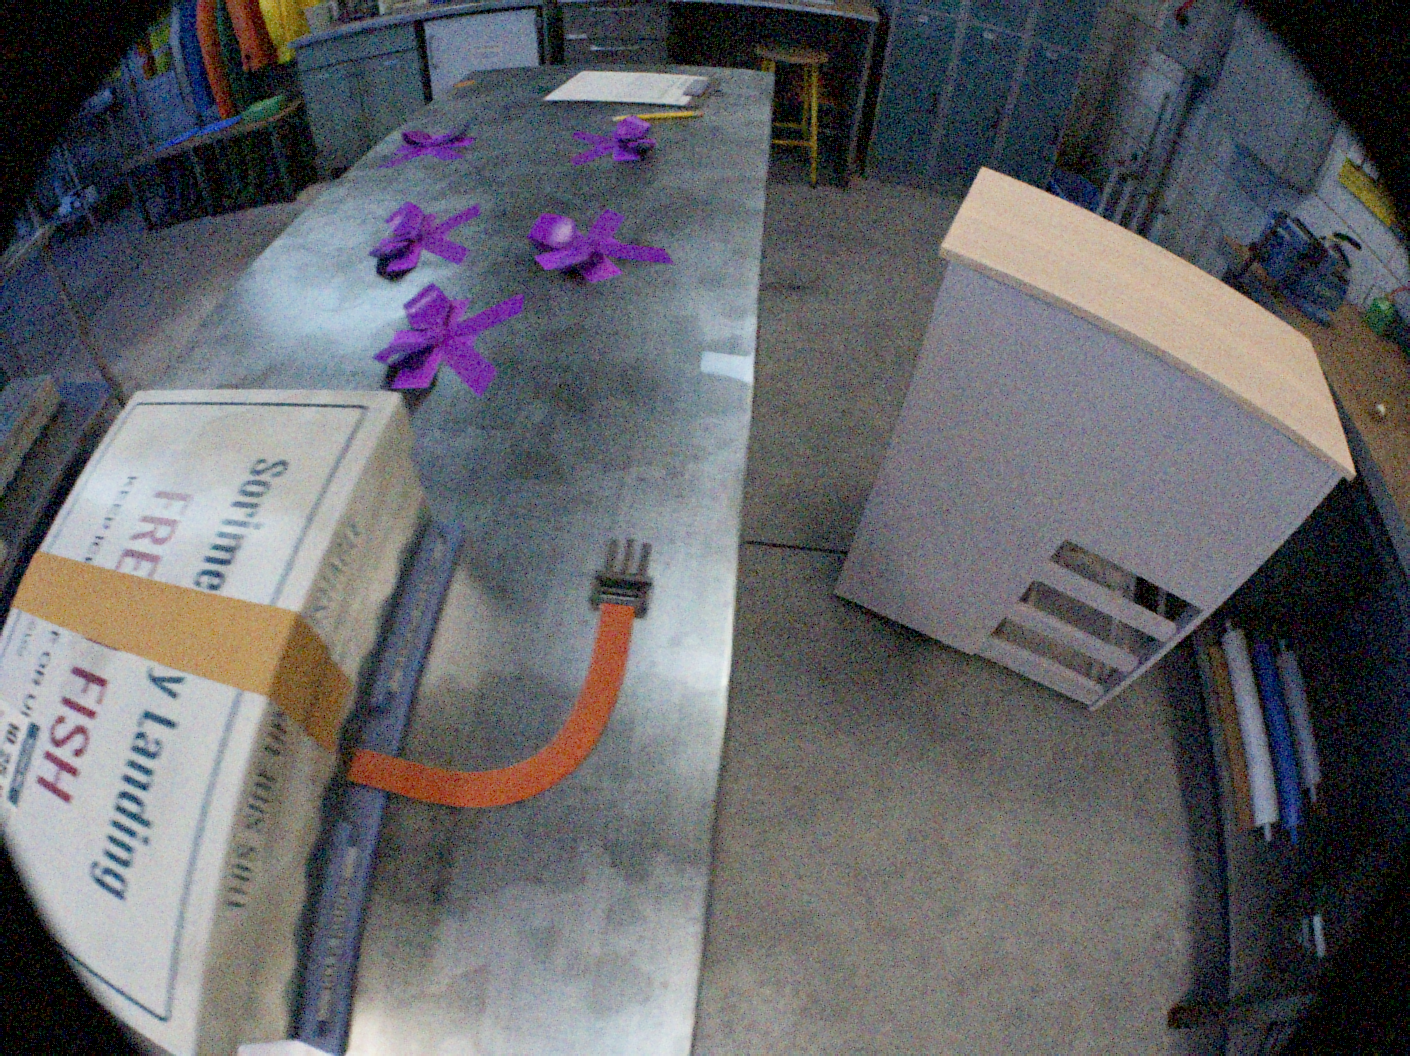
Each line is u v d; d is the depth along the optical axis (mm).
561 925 349
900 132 2578
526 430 568
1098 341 740
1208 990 947
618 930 350
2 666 248
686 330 655
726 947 1077
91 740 238
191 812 230
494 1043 300
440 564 476
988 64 2205
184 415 373
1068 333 757
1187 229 1988
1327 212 1182
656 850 380
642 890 365
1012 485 991
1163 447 790
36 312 2304
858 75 2315
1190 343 708
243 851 239
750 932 1095
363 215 810
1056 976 1021
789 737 1324
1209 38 1381
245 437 362
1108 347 738
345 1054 279
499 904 353
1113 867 1150
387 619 417
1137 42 2028
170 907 201
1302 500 694
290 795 295
